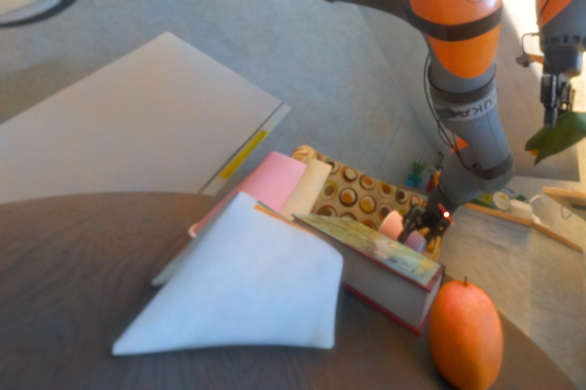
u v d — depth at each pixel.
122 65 0.537
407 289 0.242
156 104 0.586
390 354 0.174
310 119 1.367
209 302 0.126
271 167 0.280
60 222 0.169
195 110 0.653
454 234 0.842
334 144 1.415
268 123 0.831
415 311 0.229
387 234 0.475
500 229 0.702
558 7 0.395
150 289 0.143
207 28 1.172
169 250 0.189
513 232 0.664
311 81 1.439
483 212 0.772
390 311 0.233
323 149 1.365
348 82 1.606
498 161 0.374
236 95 0.741
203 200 0.338
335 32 1.657
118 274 0.144
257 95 0.797
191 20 1.140
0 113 0.747
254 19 1.330
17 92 0.777
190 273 0.132
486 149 0.364
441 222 0.490
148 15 1.044
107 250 0.161
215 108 0.694
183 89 0.630
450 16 0.213
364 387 0.136
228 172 0.733
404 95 1.899
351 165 1.445
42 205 0.180
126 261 0.158
